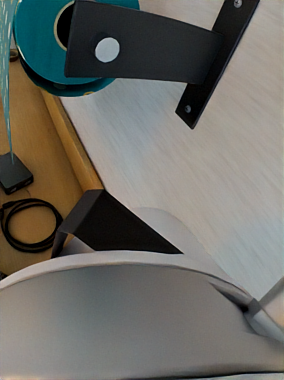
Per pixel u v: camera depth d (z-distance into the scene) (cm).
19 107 65.5
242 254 21.2
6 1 17.2
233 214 21.4
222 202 22.3
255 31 15.3
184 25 14.8
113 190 43.3
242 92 17.9
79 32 12.1
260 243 19.3
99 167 46.8
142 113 30.7
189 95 22.4
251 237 20.0
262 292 19.7
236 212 21.1
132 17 12.8
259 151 17.8
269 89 15.8
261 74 16.0
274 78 15.2
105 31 12.8
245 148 18.9
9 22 14.3
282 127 15.7
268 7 13.7
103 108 40.3
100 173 47.0
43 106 69.0
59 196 49.4
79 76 14.5
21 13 12.3
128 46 14.4
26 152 54.7
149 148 31.0
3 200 44.4
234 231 21.7
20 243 39.0
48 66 16.3
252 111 17.6
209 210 24.1
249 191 19.4
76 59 13.5
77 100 50.8
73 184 52.6
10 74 77.2
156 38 14.8
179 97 24.3
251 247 20.2
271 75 15.3
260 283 19.8
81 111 49.8
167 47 15.8
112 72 15.5
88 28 12.2
